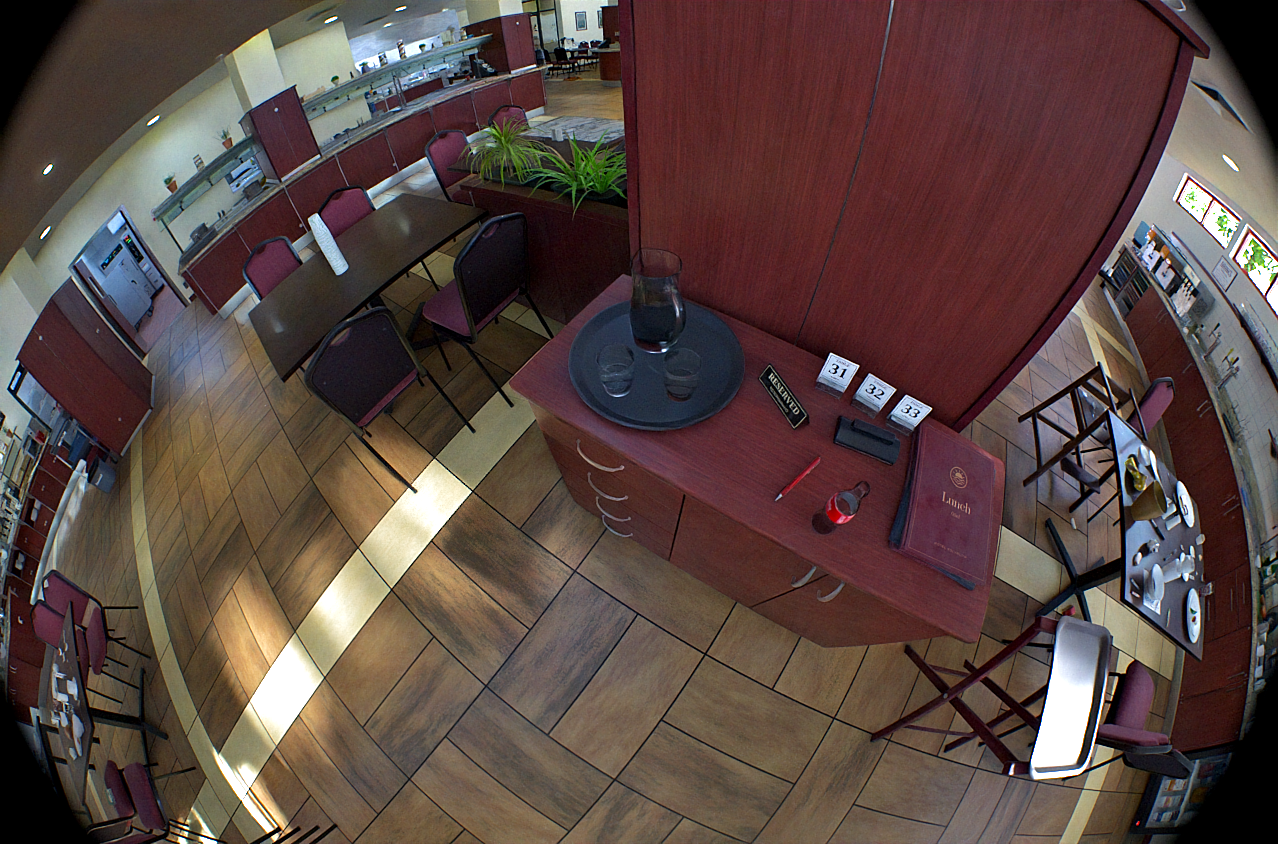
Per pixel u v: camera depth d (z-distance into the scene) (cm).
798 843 77.2
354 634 127.4
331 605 133.6
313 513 159.5
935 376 73.0
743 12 41.9
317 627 126.6
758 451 75.2
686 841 83.5
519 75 442.4
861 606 71.4
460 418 178.4
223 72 176.8
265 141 223.1
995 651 107.4
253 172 418.5
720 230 82.5
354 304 134.1
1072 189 28.4
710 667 124.4
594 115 502.6
